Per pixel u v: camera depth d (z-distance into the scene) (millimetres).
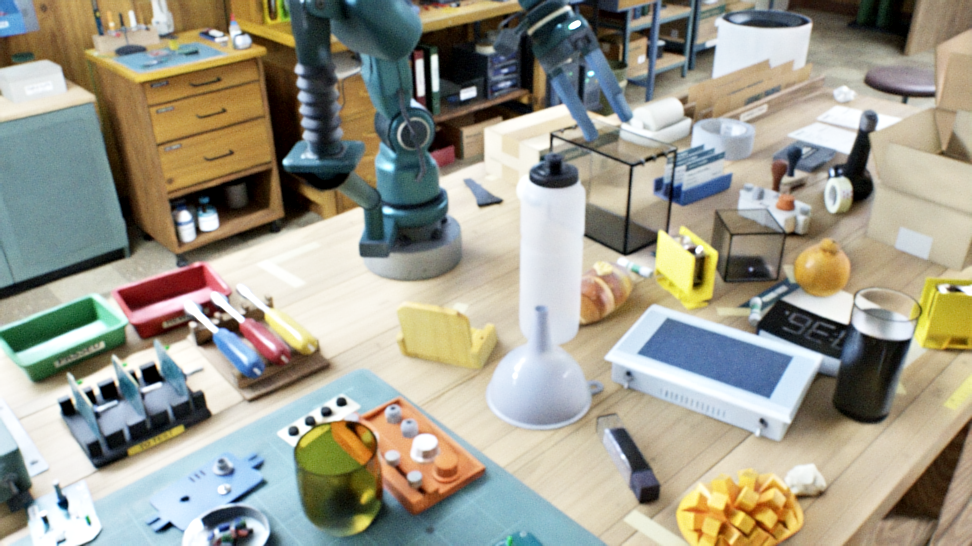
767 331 994
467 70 3837
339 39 734
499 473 835
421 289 1157
